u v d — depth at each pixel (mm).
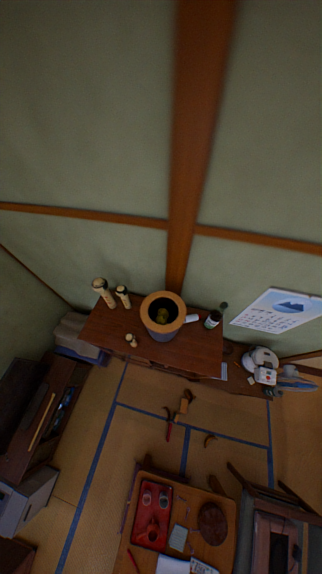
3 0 227
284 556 812
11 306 1276
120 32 253
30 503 1076
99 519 1253
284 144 335
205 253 687
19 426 1283
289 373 1357
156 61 278
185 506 1050
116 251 834
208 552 905
